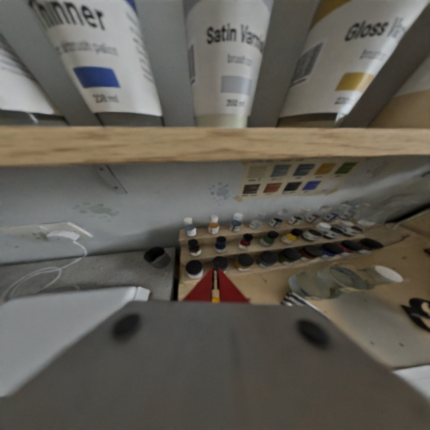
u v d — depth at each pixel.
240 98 0.083
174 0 0.098
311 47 0.074
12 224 0.261
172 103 0.146
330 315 0.258
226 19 0.059
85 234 0.312
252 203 0.319
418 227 0.477
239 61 0.070
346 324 0.245
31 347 0.165
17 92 0.071
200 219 0.344
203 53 0.069
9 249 0.330
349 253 0.325
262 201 0.319
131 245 0.407
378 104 0.177
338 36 0.065
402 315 0.257
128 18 0.060
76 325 0.184
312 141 0.061
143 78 0.075
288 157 0.066
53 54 0.109
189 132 0.050
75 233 0.300
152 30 0.107
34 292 0.296
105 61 0.063
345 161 0.251
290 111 0.095
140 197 0.252
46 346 0.165
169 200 0.270
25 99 0.074
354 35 0.062
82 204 0.245
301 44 0.124
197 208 0.304
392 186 0.348
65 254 0.393
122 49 0.063
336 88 0.076
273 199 0.319
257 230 0.337
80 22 0.054
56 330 0.179
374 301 0.280
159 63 0.121
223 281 0.093
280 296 0.289
